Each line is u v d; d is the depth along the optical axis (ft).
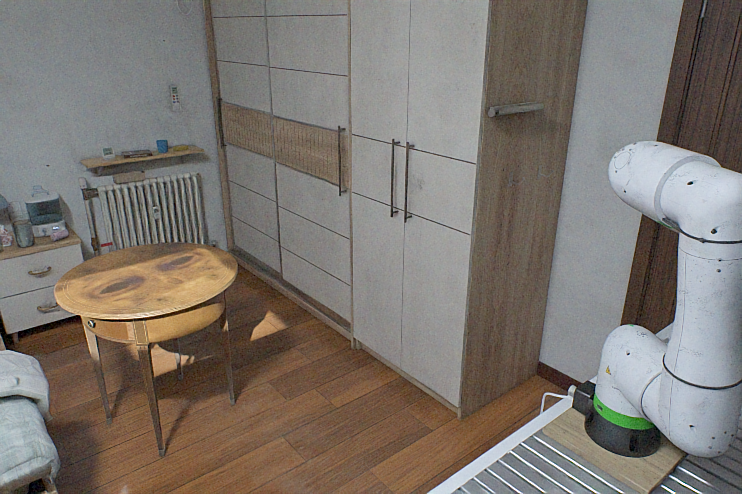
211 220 13.550
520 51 6.848
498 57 6.624
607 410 3.829
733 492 3.595
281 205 11.316
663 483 3.663
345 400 8.927
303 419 8.494
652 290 7.677
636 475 3.652
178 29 11.773
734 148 6.509
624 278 7.961
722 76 6.422
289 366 9.809
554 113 7.692
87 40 10.769
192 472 7.478
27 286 10.159
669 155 2.953
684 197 2.753
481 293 7.844
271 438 8.100
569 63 7.572
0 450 5.181
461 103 6.916
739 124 6.413
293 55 9.695
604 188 7.879
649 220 7.434
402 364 9.208
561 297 8.885
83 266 7.922
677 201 2.800
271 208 11.905
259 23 10.522
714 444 3.081
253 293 12.467
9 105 10.278
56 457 5.467
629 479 3.620
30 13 10.075
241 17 11.002
